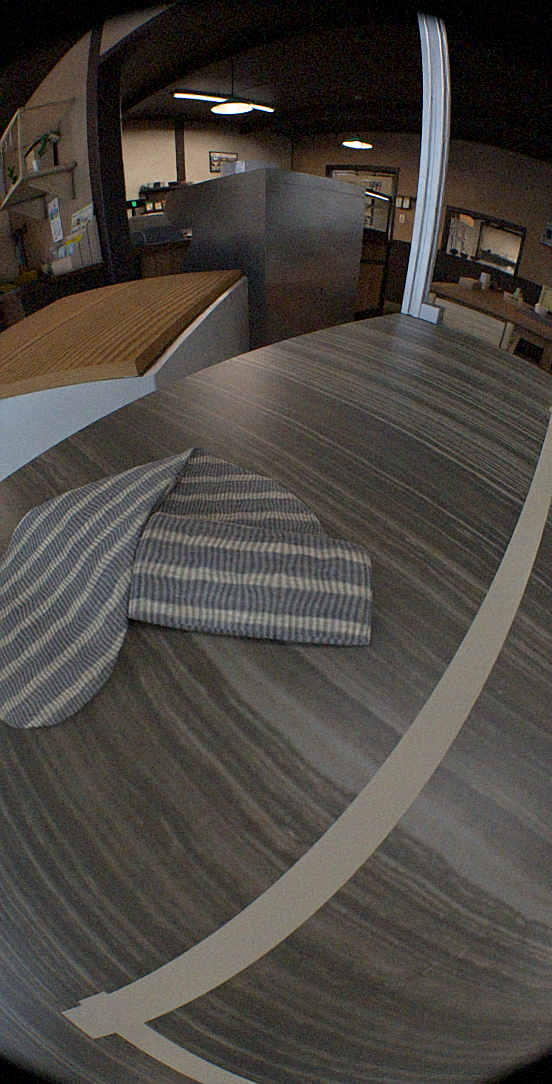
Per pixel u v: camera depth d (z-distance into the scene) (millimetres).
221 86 846
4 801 80
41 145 552
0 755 91
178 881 73
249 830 85
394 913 65
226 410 216
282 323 1143
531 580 138
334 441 195
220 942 60
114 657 115
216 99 1056
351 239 1002
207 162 2181
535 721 99
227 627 119
